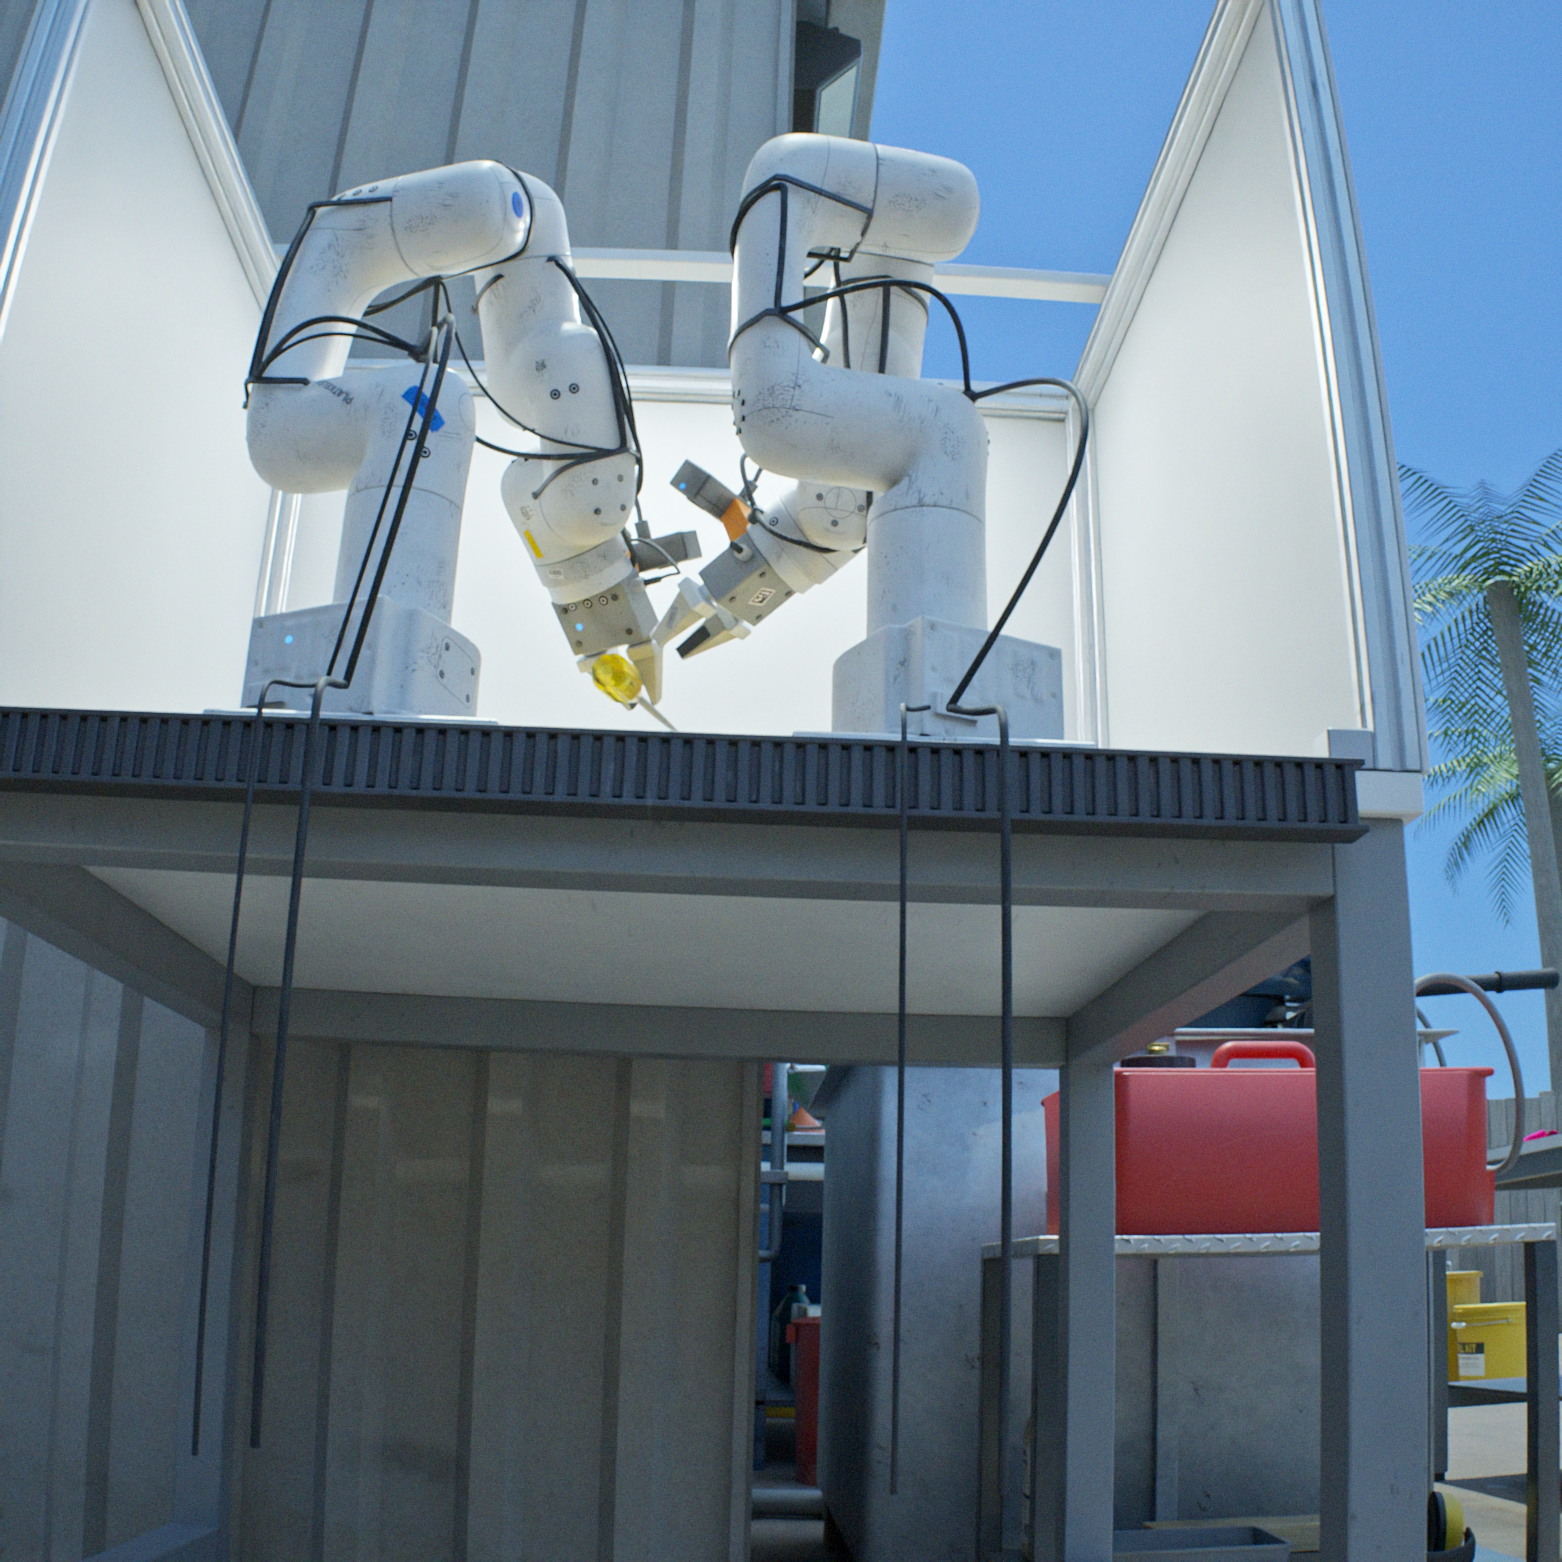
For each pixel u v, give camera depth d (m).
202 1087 1.647
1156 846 0.966
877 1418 2.152
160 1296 1.694
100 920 1.236
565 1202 1.747
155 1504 1.624
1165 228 1.608
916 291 1.275
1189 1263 2.228
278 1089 0.834
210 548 1.666
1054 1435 1.696
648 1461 1.646
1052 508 1.954
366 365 1.941
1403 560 1.021
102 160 1.278
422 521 1.072
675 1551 1.638
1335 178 1.112
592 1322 1.709
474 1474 1.634
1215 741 1.426
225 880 1.223
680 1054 1.687
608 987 1.604
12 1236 1.704
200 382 1.595
